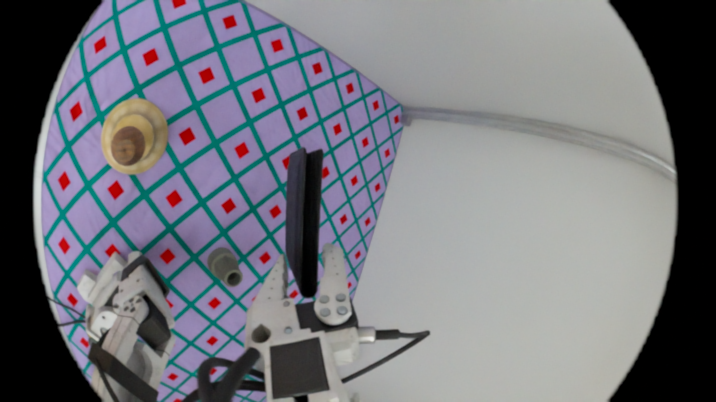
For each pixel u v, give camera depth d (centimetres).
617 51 11.0
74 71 11.5
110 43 14.2
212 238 30.4
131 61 17.3
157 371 13.0
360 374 13.4
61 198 14.2
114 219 20.3
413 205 51.0
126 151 10.1
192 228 28.1
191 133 25.3
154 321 14.4
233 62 26.3
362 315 55.4
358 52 34.1
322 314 13.5
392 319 50.4
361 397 51.8
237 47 25.9
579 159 31.2
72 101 12.8
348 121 42.7
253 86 29.2
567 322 28.9
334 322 13.3
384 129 50.2
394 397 46.5
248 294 36.5
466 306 41.1
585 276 28.4
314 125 37.9
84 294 16.3
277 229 37.9
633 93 13.9
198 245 29.1
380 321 52.2
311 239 19.9
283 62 31.1
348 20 26.1
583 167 30.6
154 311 15.4
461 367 39.1
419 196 50.4
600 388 19.4
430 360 43.4
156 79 20.3
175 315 27.8
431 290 46.0
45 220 12.0
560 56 17.9
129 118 16.0
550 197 34.2
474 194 43.2
